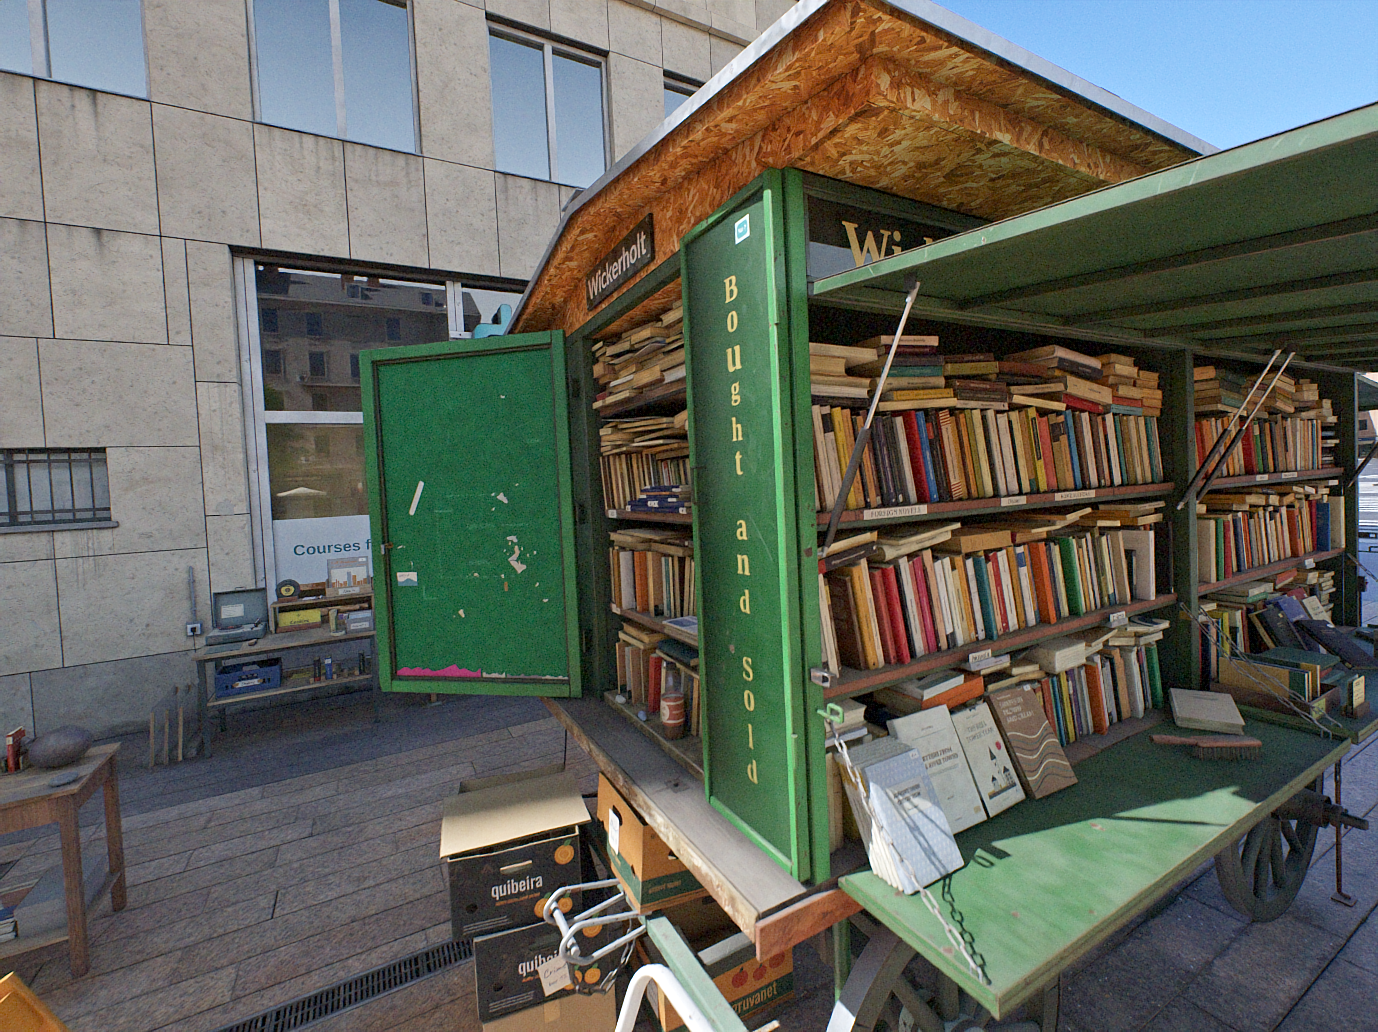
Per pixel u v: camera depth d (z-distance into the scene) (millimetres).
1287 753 1487
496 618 2180
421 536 2231
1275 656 1954
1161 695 1800
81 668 4665
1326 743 1529
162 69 4882
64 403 4611
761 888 1101
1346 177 611
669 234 1454
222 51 5071
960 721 1337
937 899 1040
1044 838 1195
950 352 1778
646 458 1989
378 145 5622
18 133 4484
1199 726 1641
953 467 1354
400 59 5880
